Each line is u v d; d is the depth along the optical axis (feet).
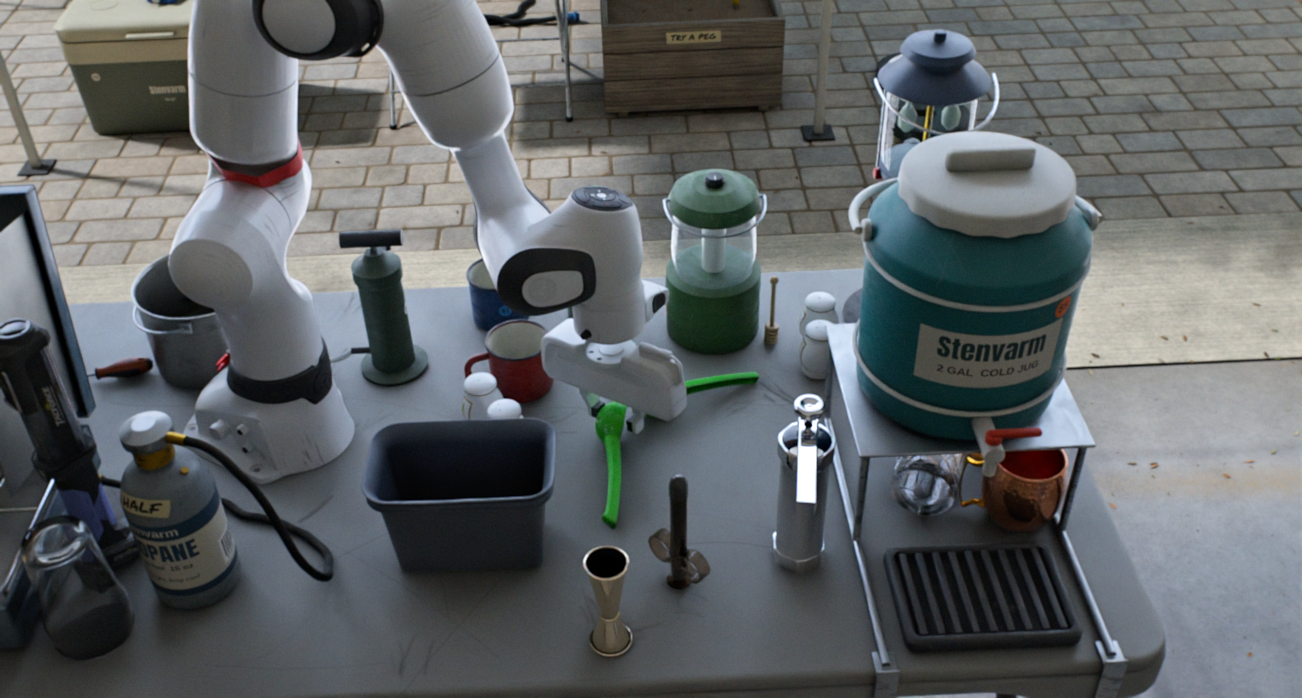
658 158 12.070
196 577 4.589
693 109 12.825
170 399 5.667
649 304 5.005
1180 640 7.448
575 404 5.554
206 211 4.484
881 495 5.059
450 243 11.027
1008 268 4.104
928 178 4.214
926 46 5.071
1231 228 10.829
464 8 4.093
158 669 4.493
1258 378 9.277
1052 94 12.840
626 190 11.630
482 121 4.257
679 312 5.720
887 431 4.625
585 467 5.238
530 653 4.498
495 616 4.635
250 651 4.543
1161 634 4.480
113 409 5.625
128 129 12.727
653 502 5.067
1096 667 4.400
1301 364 9.387
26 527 4.809
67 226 11.441
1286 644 7.402
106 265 10.922
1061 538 4.811
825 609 4.613
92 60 12.212
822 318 5.681
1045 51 13.612
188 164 12.263
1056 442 4.551
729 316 5.659
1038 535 4.864
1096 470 8.580
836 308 6.046
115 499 5.176
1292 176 11.466
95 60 12.214
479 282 6.051
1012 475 4.684
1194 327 9.773
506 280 4.647
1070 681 4.426
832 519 4.964
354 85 13.489
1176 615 7.594
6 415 4.566
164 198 11.781
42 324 4.854
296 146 4.581
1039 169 4.228
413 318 6.088
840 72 13.385
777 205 11.345
